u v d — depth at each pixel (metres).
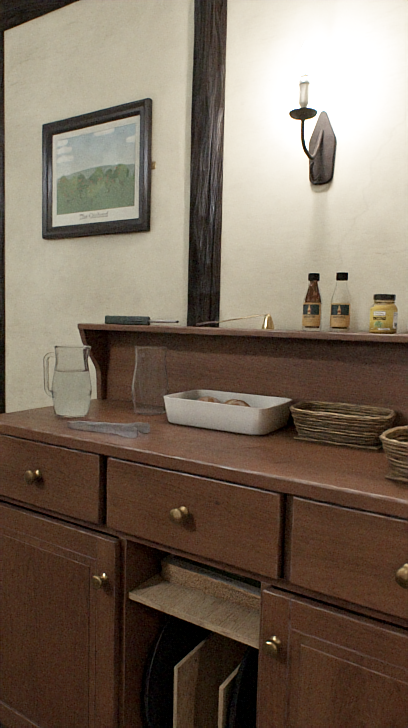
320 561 0.911
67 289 1.904
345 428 1.163
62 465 1.241
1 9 1.990
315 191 1.395
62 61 1.855
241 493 0.987
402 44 1.262
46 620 1.301
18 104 1.987
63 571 1.258
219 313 1.572
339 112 1.350
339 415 1.158
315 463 1.029
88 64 1.791
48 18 1.879
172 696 1.318
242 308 1.530
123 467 1.139
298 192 1.420
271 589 0.976
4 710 1.411
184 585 1.221
